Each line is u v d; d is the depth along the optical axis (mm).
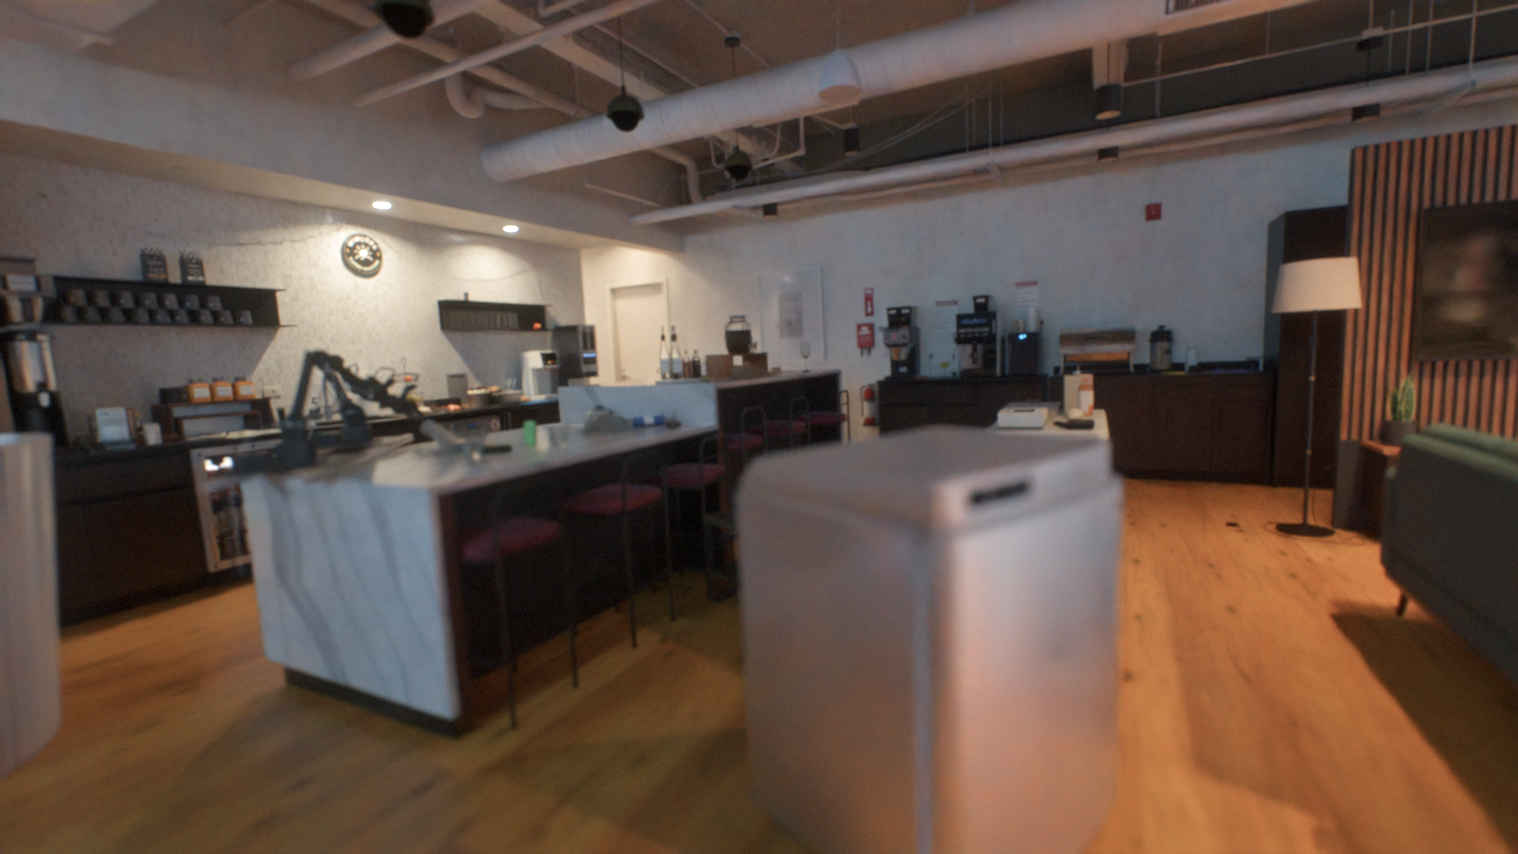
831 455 1586
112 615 3500
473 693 2485
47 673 2273
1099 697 1553
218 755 2153
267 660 2857
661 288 8391
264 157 4045
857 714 1409
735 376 4153
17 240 3594
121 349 3978
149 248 4031
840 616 1417
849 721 1431
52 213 3712
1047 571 1344
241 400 4305
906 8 4558
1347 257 3864
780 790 1654
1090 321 6122
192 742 2238
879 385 6491
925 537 1218
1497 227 3485
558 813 1801
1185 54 5515
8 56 3102
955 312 6666
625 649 2803
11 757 2108
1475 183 3568
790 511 1508
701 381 3920
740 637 2869
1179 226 5718
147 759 2149
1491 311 3534
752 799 1756
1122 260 5945
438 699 2159
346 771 2035
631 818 1768
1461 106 4840
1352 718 2070
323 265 4996
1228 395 5262
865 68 3919
